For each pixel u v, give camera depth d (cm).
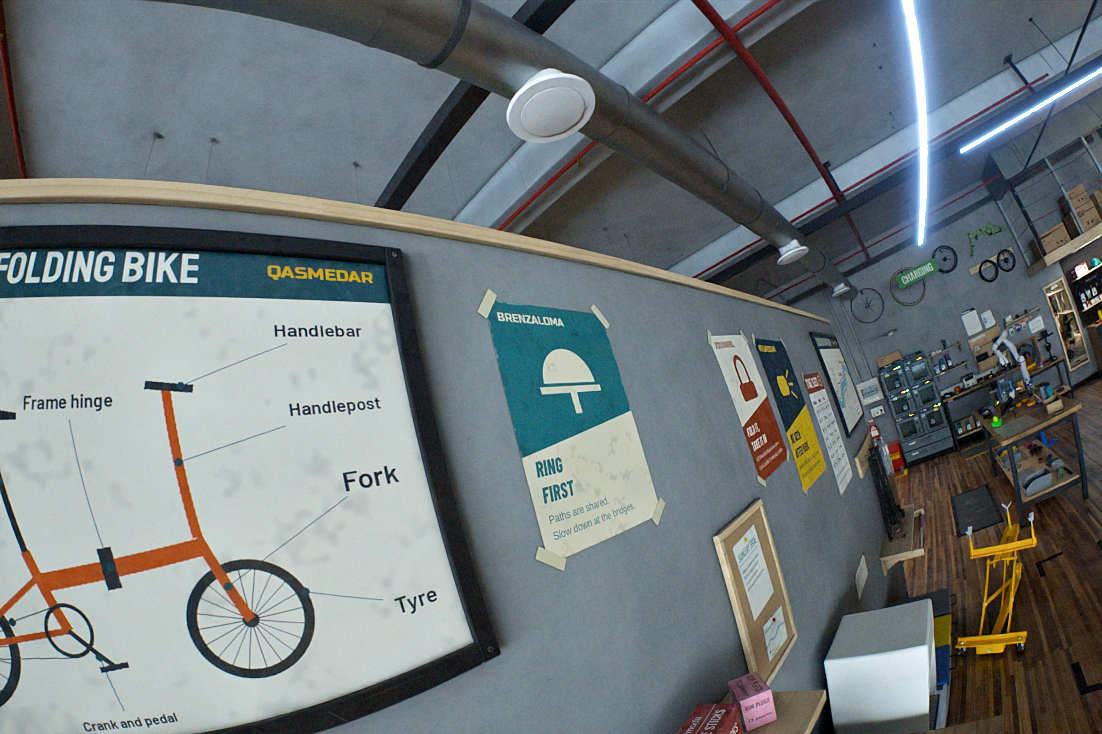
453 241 71.4
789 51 230.0
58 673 15.1
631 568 69.8
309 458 43.1
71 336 27.8
